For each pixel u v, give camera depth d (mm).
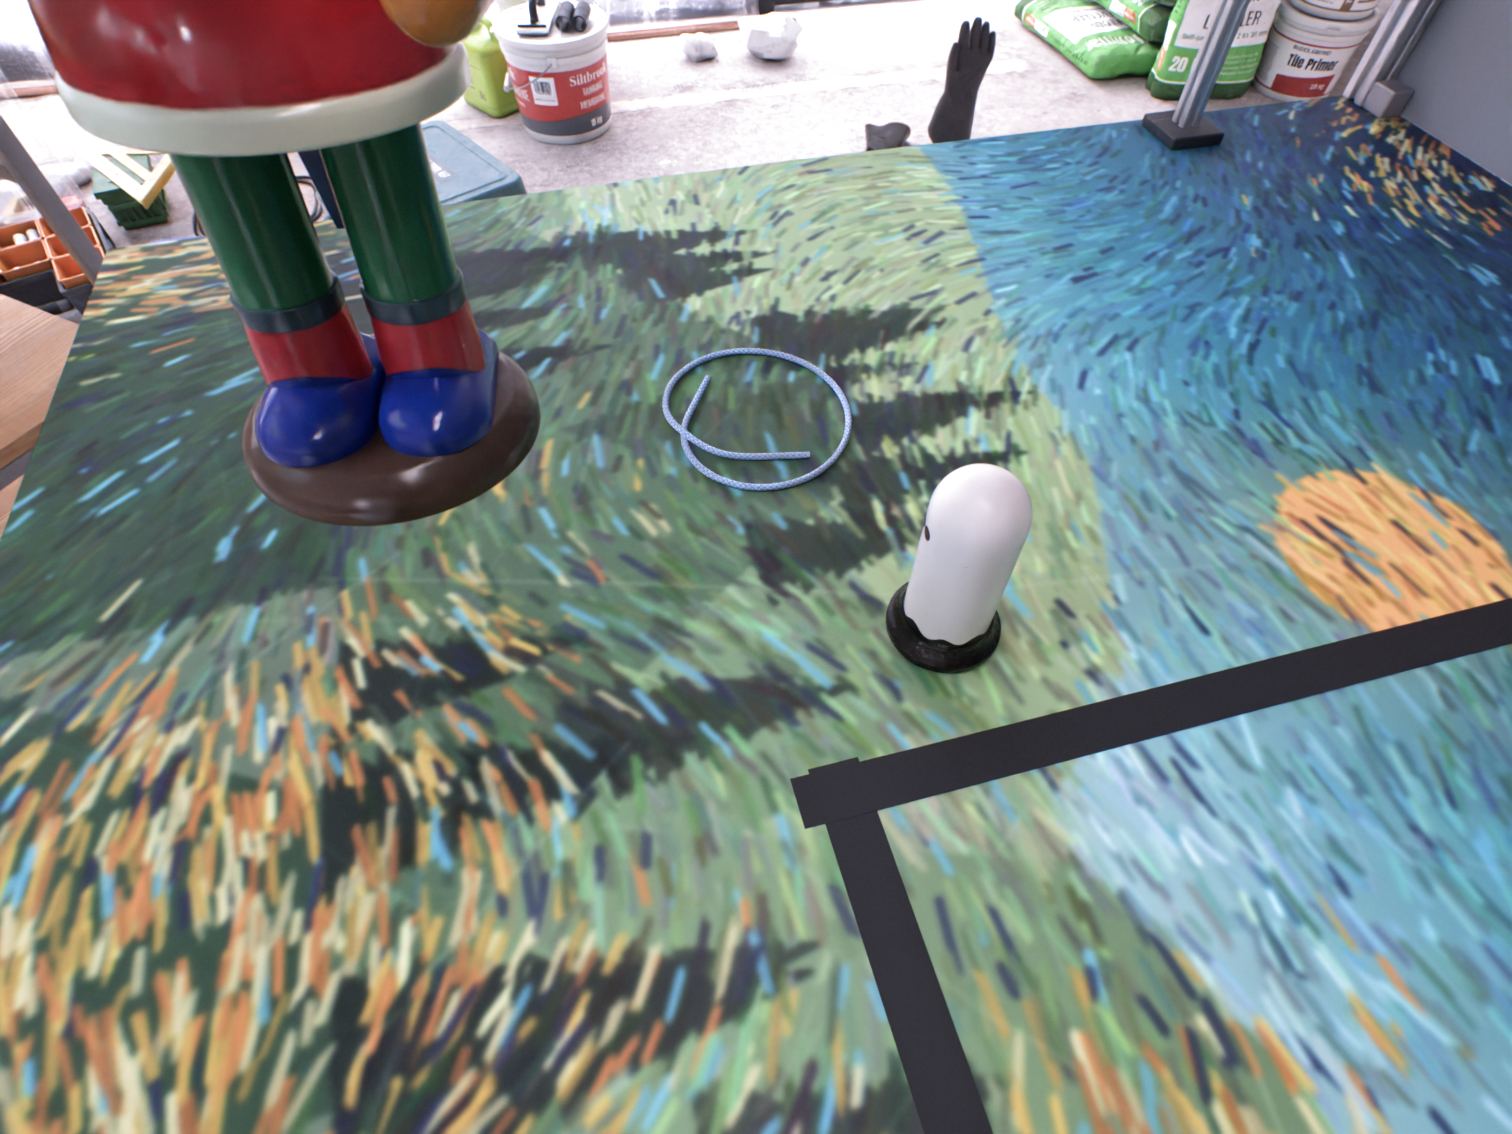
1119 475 561
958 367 627
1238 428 591
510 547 518
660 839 408
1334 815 418
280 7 190
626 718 448
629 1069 348
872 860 403
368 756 433
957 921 386
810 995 367
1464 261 725
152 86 193
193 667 464
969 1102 342
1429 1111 342
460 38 183
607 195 772
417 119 221
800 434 581
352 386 297
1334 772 432
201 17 185
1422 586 507
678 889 394
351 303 669
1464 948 380
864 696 458
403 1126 335
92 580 499
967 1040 356
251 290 265
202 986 365
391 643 475
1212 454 575
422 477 290
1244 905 391
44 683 456
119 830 407
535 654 472
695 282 689
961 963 375
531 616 487
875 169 807
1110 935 383
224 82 193
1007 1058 352
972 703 456
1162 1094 344
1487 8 795
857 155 824
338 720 445
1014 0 3171
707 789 424
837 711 452
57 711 446
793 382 615
